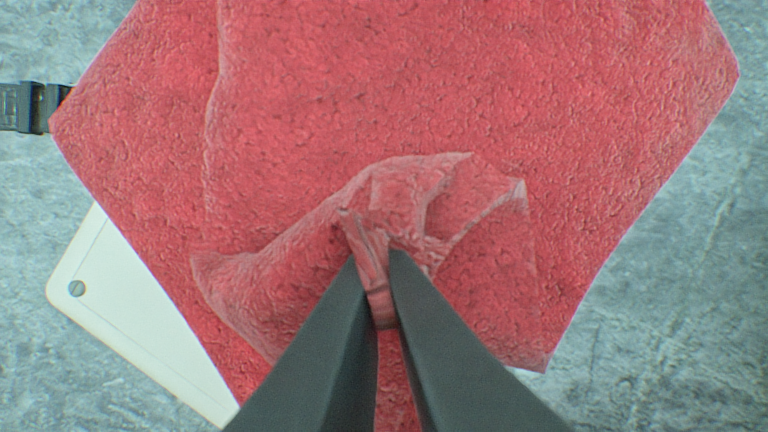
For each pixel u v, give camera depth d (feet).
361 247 0.301
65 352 0.735
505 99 0.434
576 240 0.472
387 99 0.408
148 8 0.447
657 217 0.624
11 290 0.743
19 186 0.736
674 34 0.446
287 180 0.414
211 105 0.405
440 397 0.205
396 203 0.323
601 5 0.426
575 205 0.467
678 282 0.624
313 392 0.217
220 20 0.381
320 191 0.421
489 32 0.413
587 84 0.441
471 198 0.356
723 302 0.618
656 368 0.630
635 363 0.633
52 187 0.730
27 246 0.738
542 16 0.418
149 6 0.446
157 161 0.463
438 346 0.233
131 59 0.452
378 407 0.400
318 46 0.382
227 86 0.393
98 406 0.731
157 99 0.454
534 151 0.449
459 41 0.410
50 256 0.733
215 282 0.399
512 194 0.360
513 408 0.195
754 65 0.605
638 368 0.633
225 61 0.389
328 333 0.253
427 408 0.219
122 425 0.727
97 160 0.472
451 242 0.362
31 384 0.744
